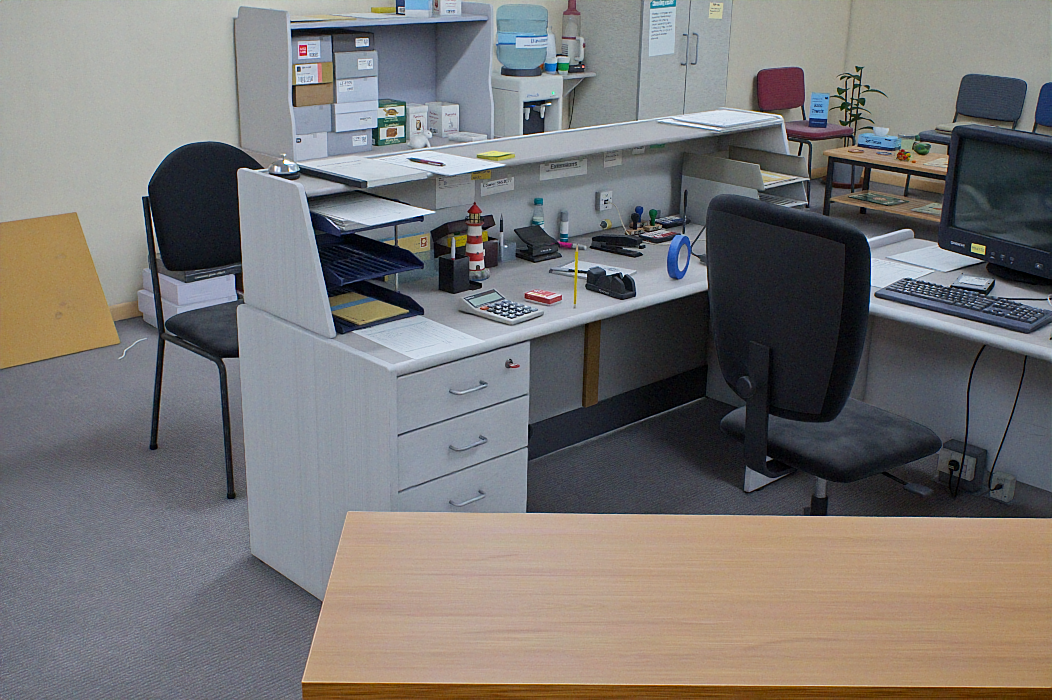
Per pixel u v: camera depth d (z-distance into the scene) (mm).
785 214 2832
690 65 6923
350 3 5929
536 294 3313
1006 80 7985
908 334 4104
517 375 3112
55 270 5117
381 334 3027
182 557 3468
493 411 3084
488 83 6078
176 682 2900
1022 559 1977
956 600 1851
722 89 7171
